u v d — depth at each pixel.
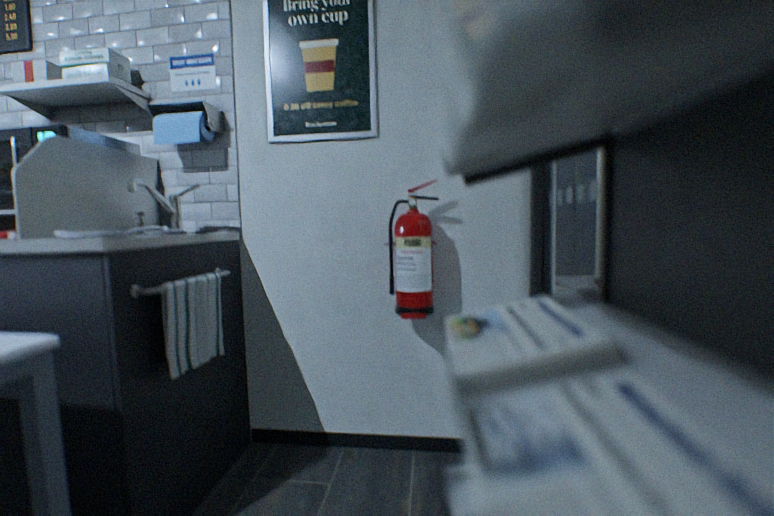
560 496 0.289
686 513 0.246
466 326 0.686
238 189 1.635
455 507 0.734
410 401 1.624
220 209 1.650
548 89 0.306
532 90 0.296
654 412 0.356
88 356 1.002
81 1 1.656
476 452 0.371
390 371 1.625
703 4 0.142
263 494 1.383
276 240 1.641
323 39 1.532
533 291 1.474
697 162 0.486
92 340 0.997
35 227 1.138
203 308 1.271
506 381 0.485
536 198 1.443
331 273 1.622
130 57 1.645
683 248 0.517
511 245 1.518
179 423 1.234
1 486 1.078
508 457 0.351
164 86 1.636
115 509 1.033
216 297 1.346
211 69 1.600
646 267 0.609
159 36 1.620
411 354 1.607
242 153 1.628
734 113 0.423
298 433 1.694
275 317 1.670
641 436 0.329
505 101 0.307
